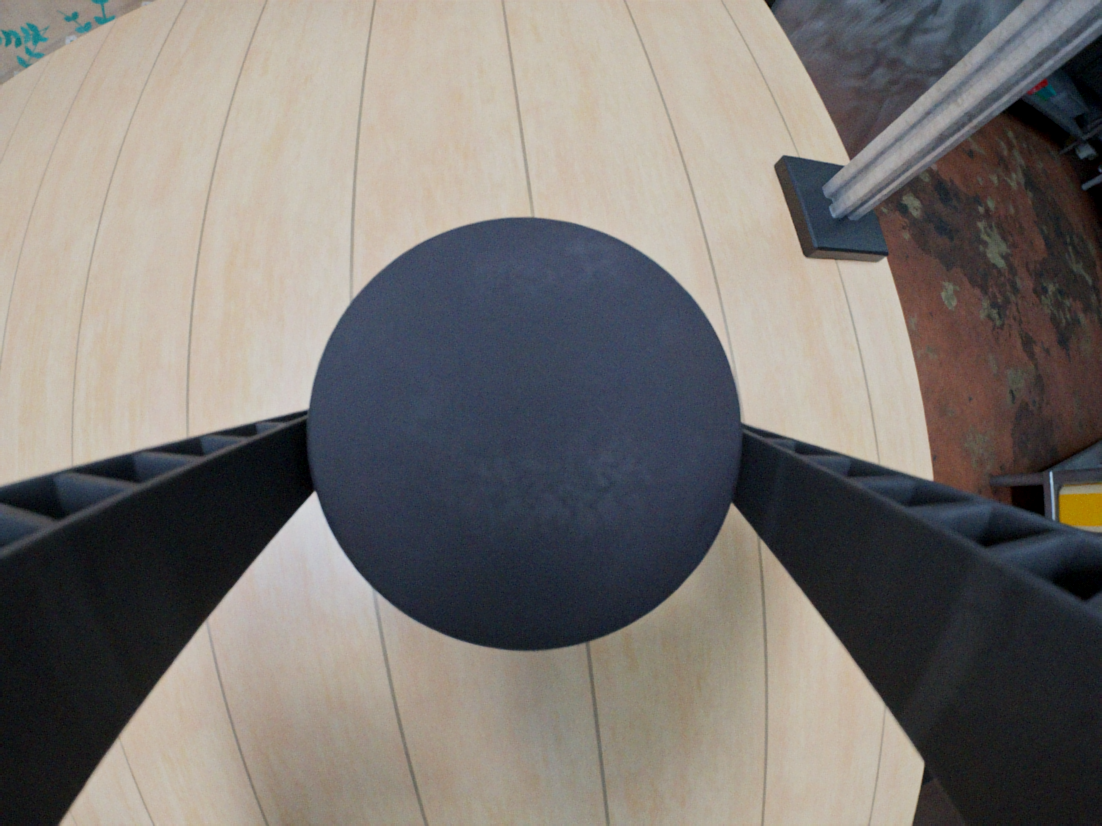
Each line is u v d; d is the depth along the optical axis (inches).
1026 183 55.28
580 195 7.89
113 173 6.96
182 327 6.75
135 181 7.00
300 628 6.30
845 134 30.65
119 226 6.83
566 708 6.57
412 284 3.37
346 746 6.06
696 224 8.08
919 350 43.37
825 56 21.66
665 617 6.96
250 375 6.79
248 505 2.52
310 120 7.59
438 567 3.08
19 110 6.81
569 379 3.31
